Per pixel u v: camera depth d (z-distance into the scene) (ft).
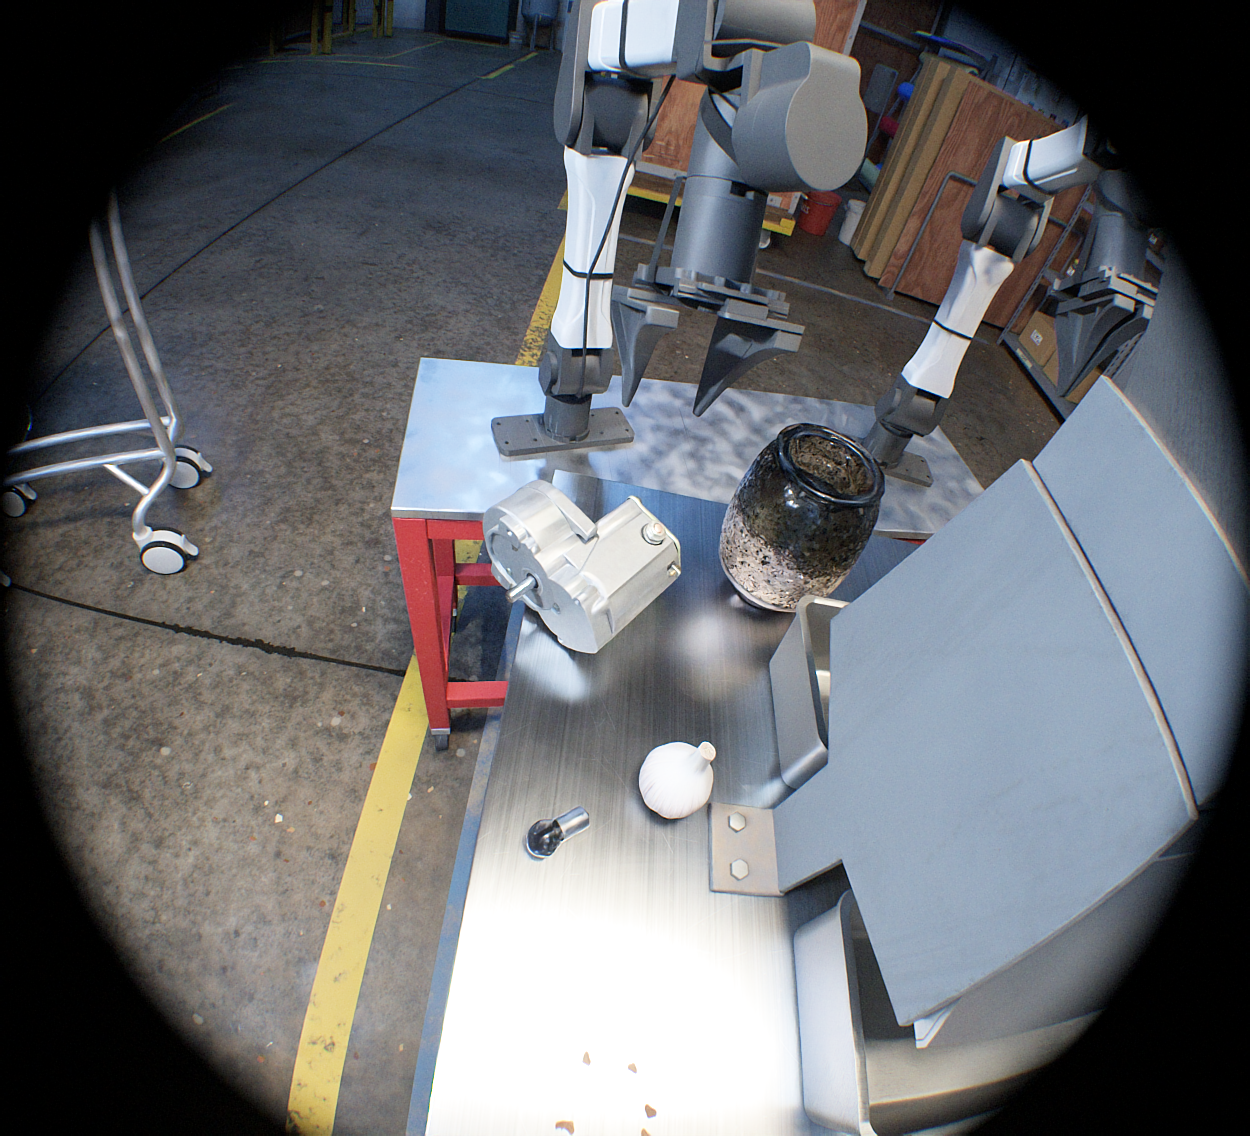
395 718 3.820
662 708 1.492
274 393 5.630
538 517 1.438
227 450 5.011
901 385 2.613
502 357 6.833
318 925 2.954
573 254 1.910
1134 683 0.512
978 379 9.648
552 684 1.470
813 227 12.772
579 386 2.213
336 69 16.588
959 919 0.687
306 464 5.103
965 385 9.323
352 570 4.494
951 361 2.423
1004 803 0.659
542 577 1.443
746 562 1.589
